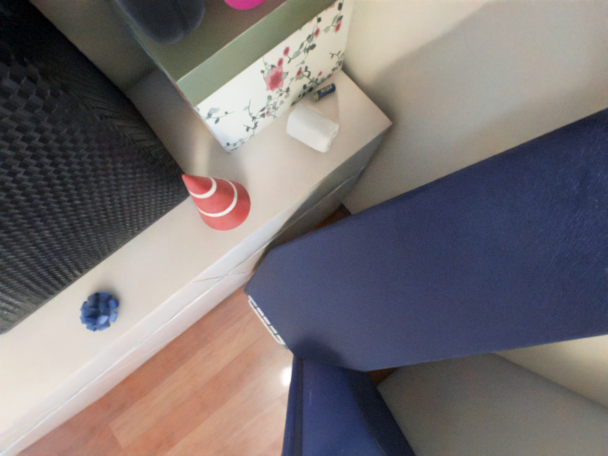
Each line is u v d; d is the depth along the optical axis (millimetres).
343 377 578
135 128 311
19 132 177
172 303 444
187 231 413
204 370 1079
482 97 298
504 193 160
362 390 599
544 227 154
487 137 327
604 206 130
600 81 210
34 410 419
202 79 269
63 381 387
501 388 666
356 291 353
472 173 169
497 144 322
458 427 656
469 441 608
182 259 406
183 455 1032
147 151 294
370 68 420
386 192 671
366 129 425
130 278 406
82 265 378
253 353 1080
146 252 411
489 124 313
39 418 510
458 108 334
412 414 792
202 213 362
